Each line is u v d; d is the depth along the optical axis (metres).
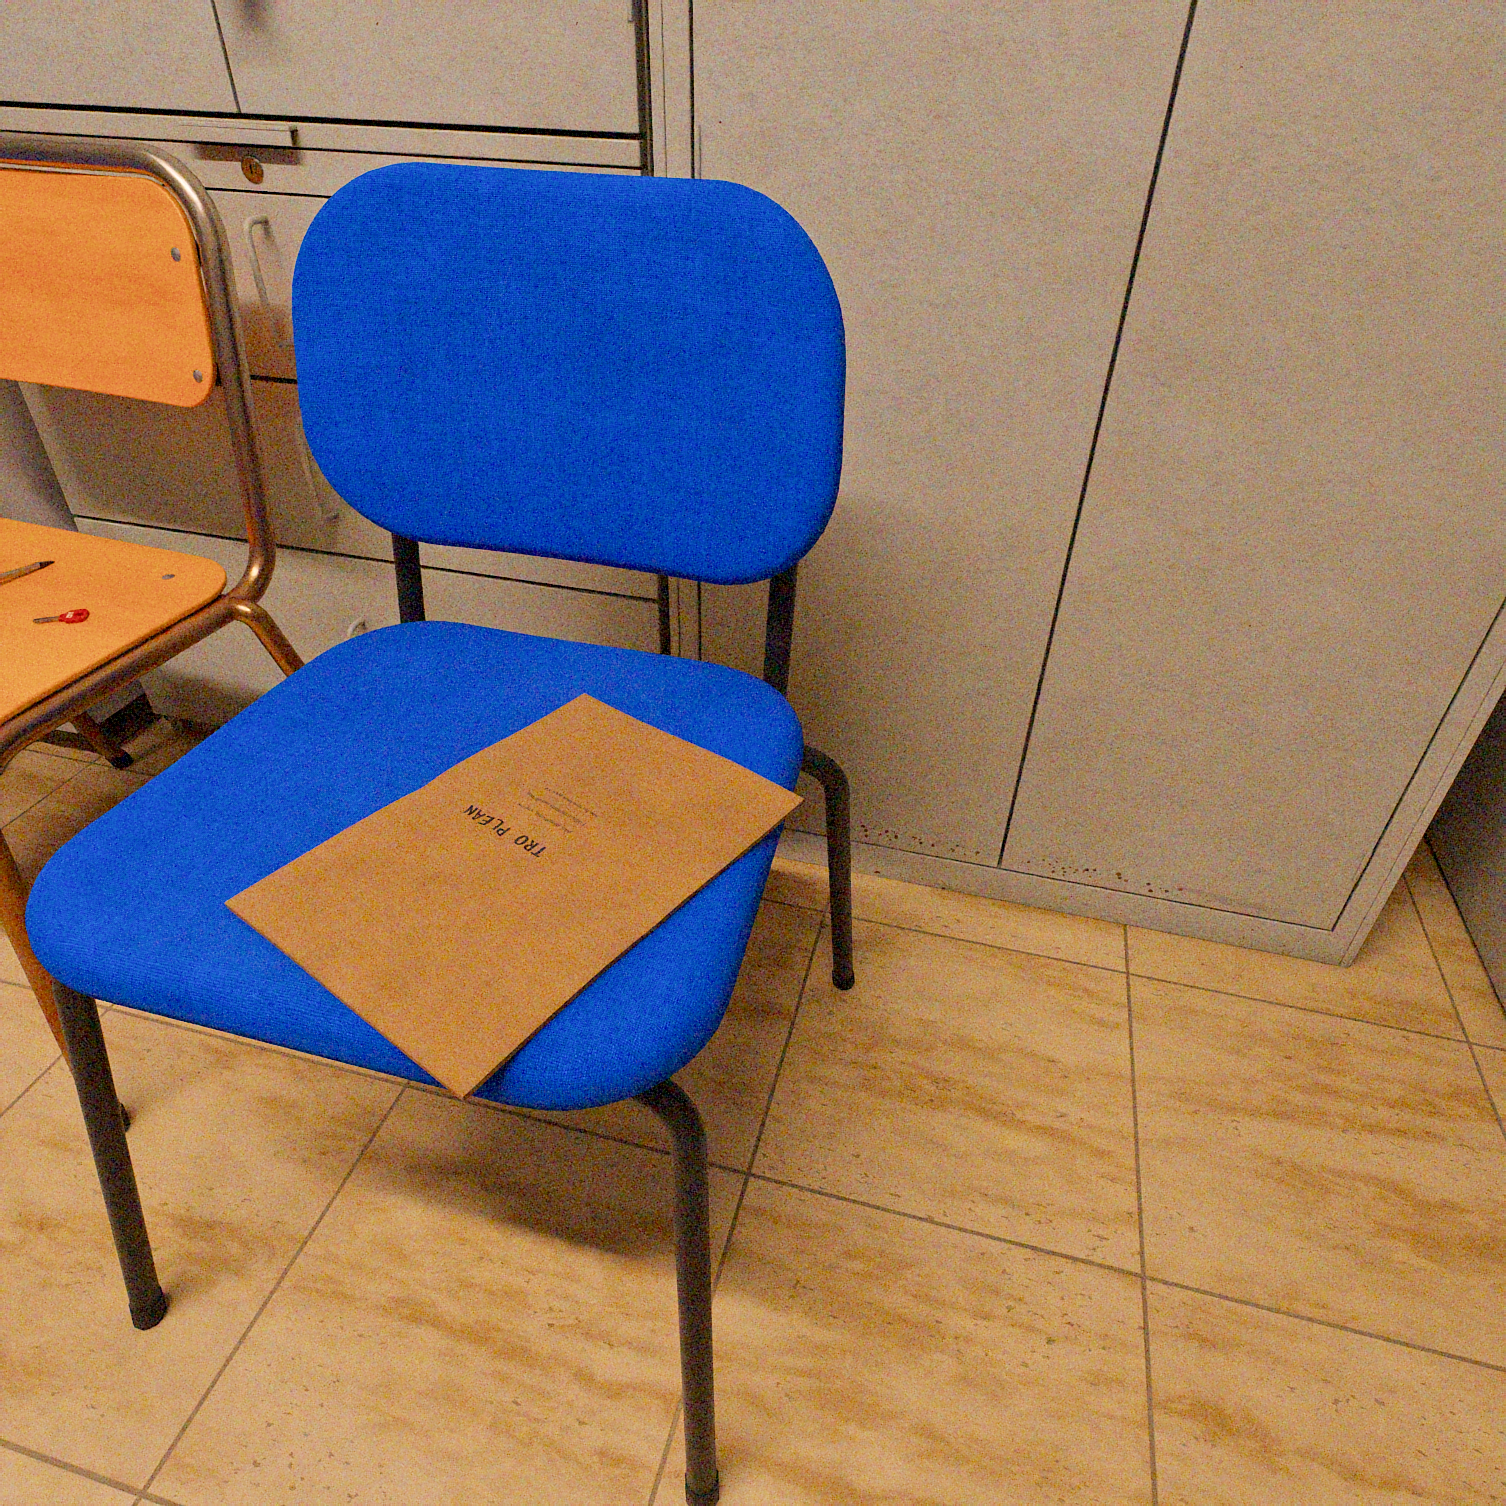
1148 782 1.084
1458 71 0.693
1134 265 0.828
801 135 0.817
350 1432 0.752
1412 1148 0.970
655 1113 0.554
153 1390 0.771
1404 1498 0.734
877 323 0.885
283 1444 0.744
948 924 1.201
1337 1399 0.787
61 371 0.976
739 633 1.109
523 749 0.708
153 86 0.929
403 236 0.700
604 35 0.812
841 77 0.787
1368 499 0.865
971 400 0.902
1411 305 0.777
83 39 0.920
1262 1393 0.789
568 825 0.638
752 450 0.697
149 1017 1.059
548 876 0.600
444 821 0.638
